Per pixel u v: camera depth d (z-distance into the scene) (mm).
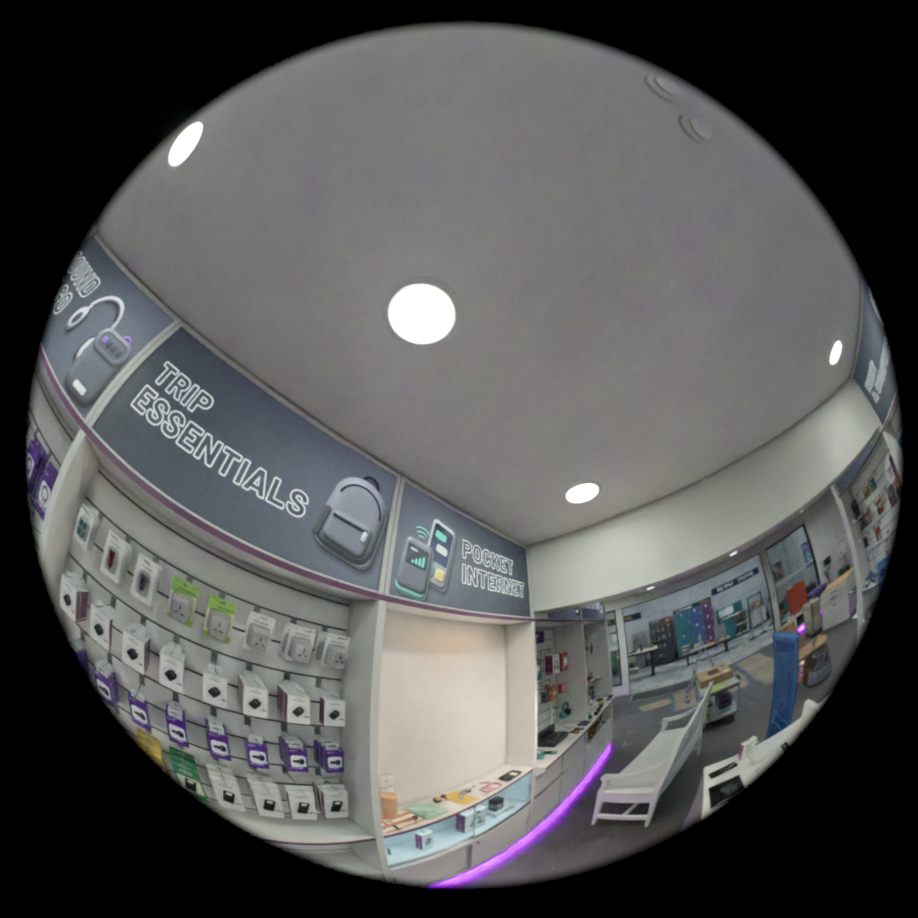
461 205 458
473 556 1459
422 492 1352
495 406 964
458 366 837
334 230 481
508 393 917
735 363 692
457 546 1391
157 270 347
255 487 704
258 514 680
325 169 333
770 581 2893
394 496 1187
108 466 296
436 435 1084
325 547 830
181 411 535
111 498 319
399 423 1034
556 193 412
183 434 530
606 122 201
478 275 608
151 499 405
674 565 1221
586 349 764
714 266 443
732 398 829
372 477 1139
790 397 728
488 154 344
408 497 1264
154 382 449
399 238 522
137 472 359
